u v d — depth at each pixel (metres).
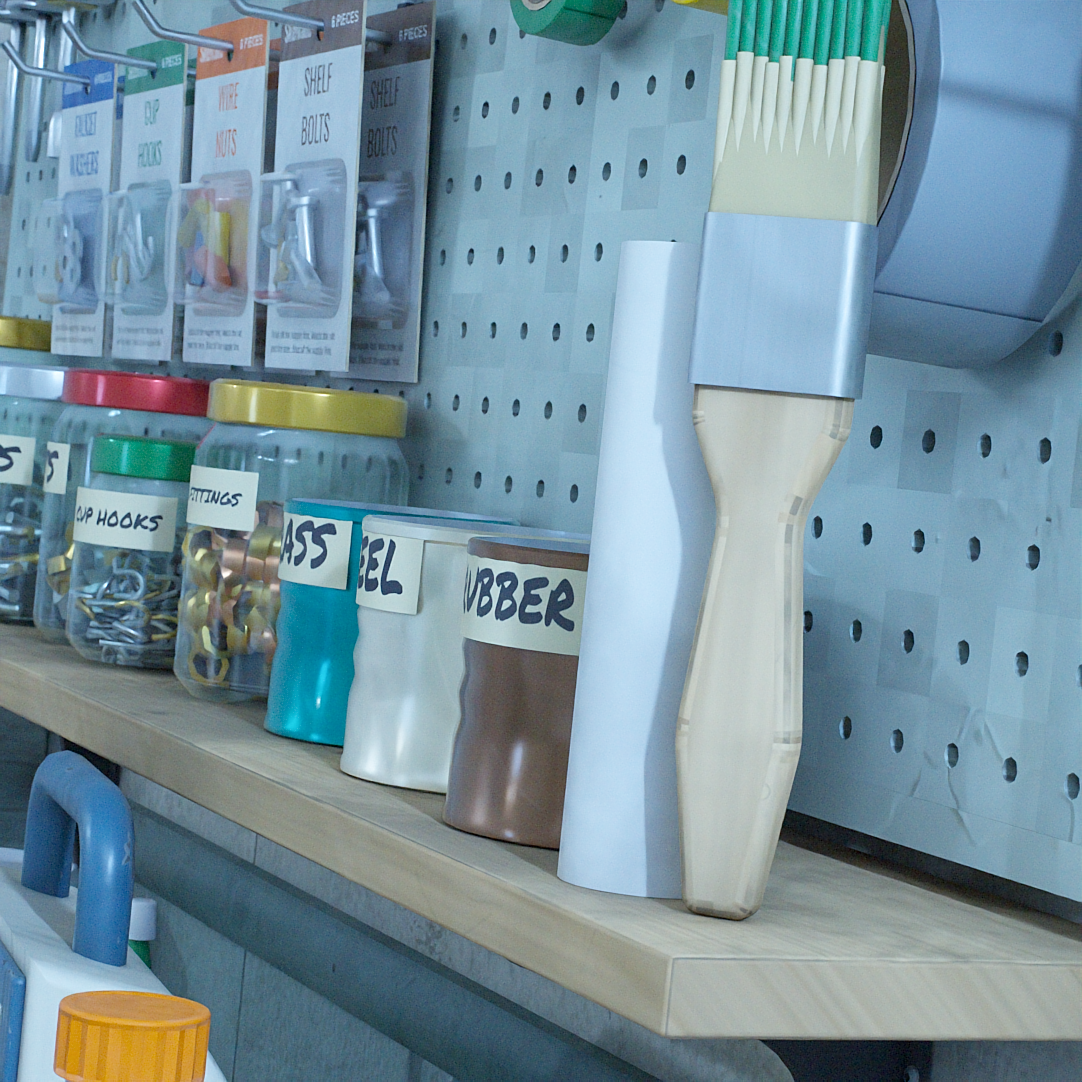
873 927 0.665
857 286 0.641
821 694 0.779
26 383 1.250
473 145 1.021
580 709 0.687
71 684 1.032
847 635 0.770
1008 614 0.703
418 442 1.046
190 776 0.891
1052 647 0.686
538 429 0.955
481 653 0.751
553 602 0.735
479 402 1.000
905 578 0.746
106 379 1.174
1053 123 0.659
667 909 0.662
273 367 1.183
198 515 1.021
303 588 0.926
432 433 1.035
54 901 0.944
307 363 1.071
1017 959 0.641
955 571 0.726
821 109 0.645
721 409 0.652
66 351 1.366
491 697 0.747
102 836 0.853
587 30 0.902
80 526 1.102
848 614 0.770
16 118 1.534
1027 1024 0.641
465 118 1.030
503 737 0.744
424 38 1.046
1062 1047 0.709
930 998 0.630
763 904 0.683
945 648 0.727
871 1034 0.625
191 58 1.322
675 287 0.672
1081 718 0.673
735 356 0.649
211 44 1.155
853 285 0.641
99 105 1.326
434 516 0.914
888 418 0.759
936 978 0.630
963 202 0.655
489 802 0.745
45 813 0.952
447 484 1.020
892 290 0.666
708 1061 0.868
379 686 0.837
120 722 0.960
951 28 0.651
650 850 0.675
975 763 0.711
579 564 0.733
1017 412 0.706
